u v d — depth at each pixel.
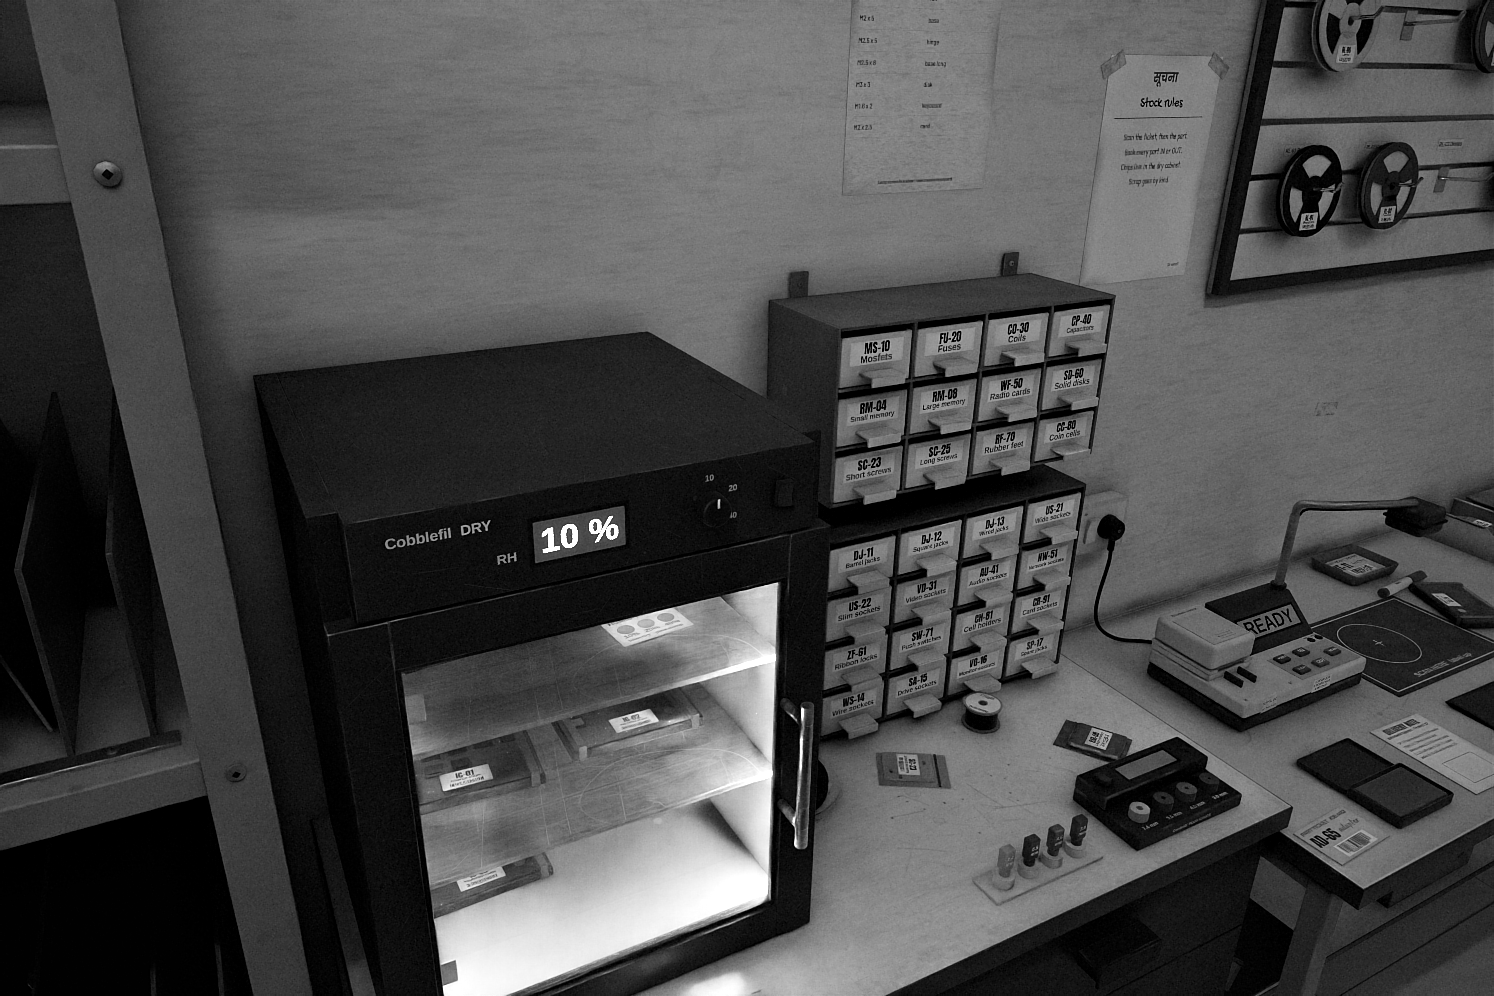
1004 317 1.312
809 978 0.995
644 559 0.803
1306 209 1.545
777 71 1.137
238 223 0.943
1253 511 1.858
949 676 1.395
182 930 1.010
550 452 0.808
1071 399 1.293
